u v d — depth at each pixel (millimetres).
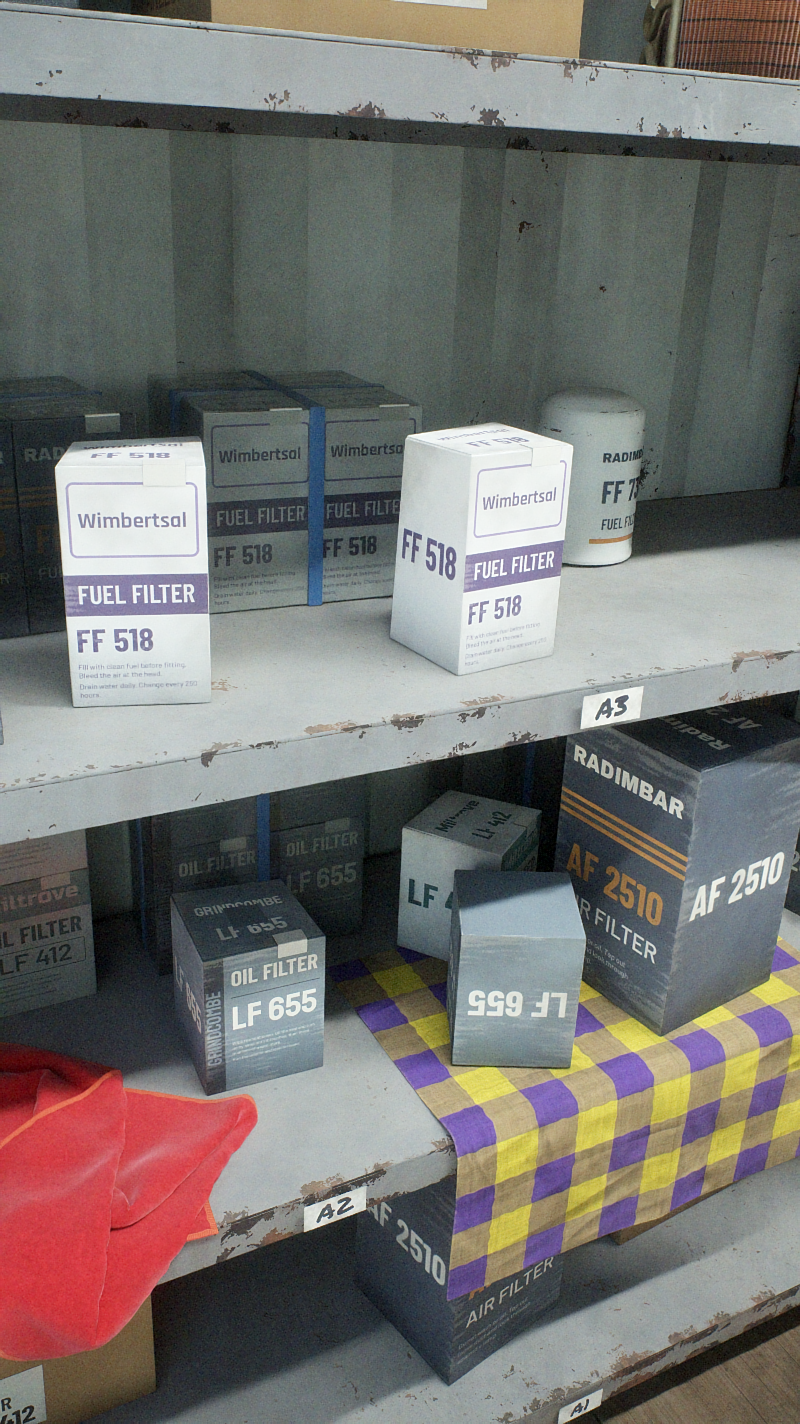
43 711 742
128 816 692
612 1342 1200
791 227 1301
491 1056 1006
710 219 1247
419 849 1113
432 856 1109
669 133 686
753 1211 1362
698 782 960
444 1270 1105
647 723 1029
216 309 1052
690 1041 1049
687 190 1197
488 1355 1178
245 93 574
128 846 1187
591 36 1120
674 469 1346
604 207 1179
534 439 814
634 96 667
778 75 748
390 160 1049
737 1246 1316
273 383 969
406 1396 1138
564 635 905
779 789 1028
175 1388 1136
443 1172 939
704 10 747
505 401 1232
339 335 1109
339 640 876
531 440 811
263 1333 1194
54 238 960
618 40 1121
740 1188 1393
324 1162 908
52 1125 914
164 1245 829
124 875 1198
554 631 857
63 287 975
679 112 684
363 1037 1042
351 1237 1306
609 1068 1011
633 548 1130
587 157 1161
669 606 978
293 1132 935
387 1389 1144
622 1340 1203
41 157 936
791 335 1346
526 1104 967
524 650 847
